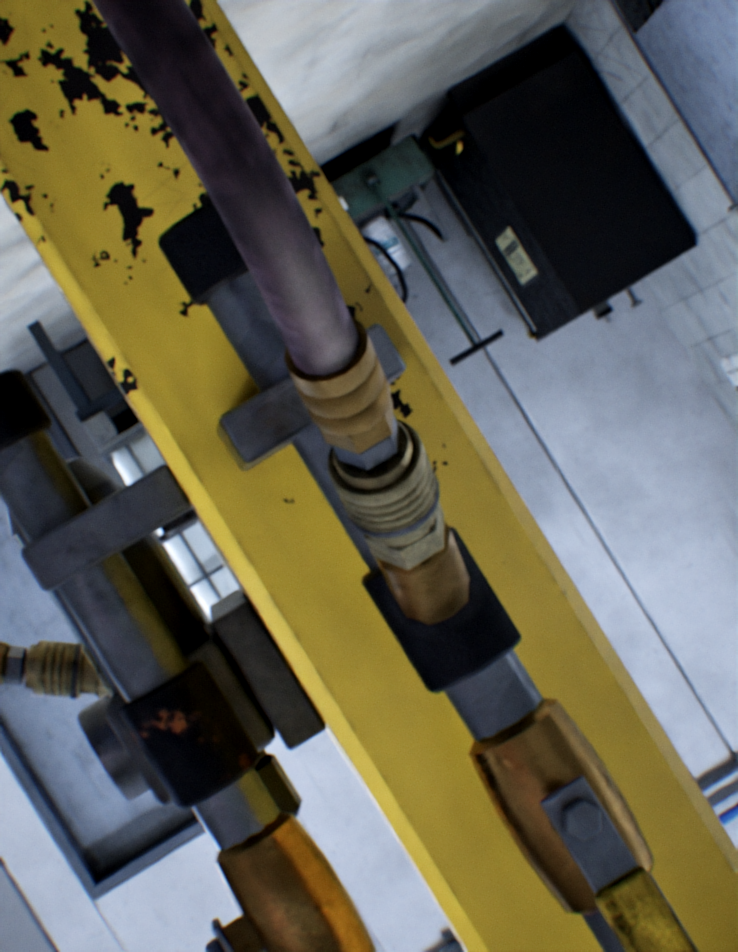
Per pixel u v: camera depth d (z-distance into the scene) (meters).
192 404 0.647
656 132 7.227
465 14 6.137
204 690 0.681
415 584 0.569
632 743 0.654
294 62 5.337
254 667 0.734
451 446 0.654
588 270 7.384
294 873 0.675
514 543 0.654
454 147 7.746
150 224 0.648
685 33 6.395
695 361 8.431
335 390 0.490
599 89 7.421
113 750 0.799
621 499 8.430
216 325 0.649
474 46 6.831
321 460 0.594
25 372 8.182
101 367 8.258
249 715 0.734
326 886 0.681
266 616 0.650
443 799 0.648
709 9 6.100
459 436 0.654
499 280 8.428
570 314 7.544
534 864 0.600
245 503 0.647
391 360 0.592
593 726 0.653
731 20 5.991
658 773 0.655
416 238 8.445
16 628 8.316
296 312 0.469
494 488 0.654
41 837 8.142
